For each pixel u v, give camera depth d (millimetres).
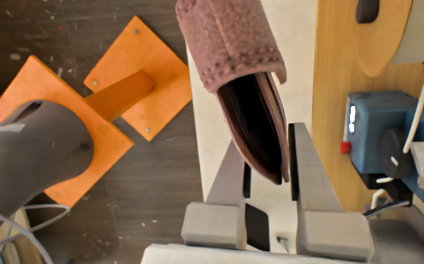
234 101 93
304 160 102
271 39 74
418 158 312
